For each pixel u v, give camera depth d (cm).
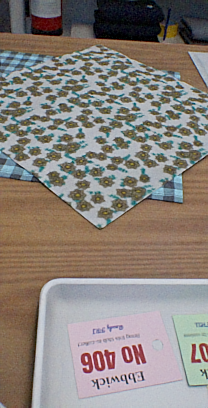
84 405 21.2
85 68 51.1
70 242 30.0
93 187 34.5
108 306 25.6
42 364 21.0
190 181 36.5
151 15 163.9
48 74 49.2
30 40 57.2
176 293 25.9
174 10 192.8
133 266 28.8
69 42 57.7
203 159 39.1
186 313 25.9
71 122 41.5
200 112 45.1
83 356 23.2
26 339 24.1
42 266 28.2
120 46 58.1
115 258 29.2
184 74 52.8
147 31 168.2
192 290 25.8
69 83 47.8
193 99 47.3
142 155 38.3
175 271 28.8
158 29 168.6
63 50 55.5
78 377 22.3
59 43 57.2
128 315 25.4
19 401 21.5
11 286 26.8
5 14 320.4
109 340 24.0
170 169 37.0
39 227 30.9
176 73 52.4
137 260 29.3
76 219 31.8
